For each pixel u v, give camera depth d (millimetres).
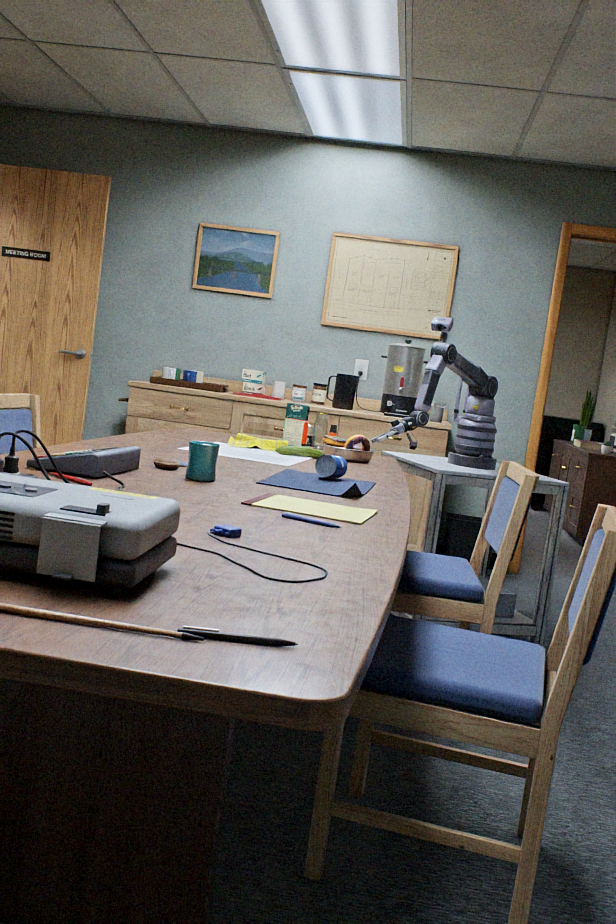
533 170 5408
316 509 2134
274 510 2066
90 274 5590
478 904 1930
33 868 1604
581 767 2737
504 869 2087
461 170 5455
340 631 1169
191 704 926
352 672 1014
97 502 1260
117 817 1578
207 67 4456
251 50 4127
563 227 5403
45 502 1208
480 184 5450
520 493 2738
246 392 5556
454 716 1834
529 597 4986
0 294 5665
